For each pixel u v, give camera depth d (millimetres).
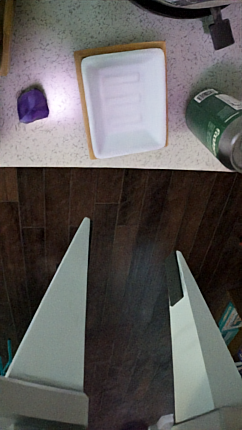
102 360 2561
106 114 347
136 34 317
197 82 365
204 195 1662
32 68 318
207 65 353
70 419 80
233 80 371
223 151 302
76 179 1448
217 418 103
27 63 314
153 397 3405
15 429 77
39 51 309
